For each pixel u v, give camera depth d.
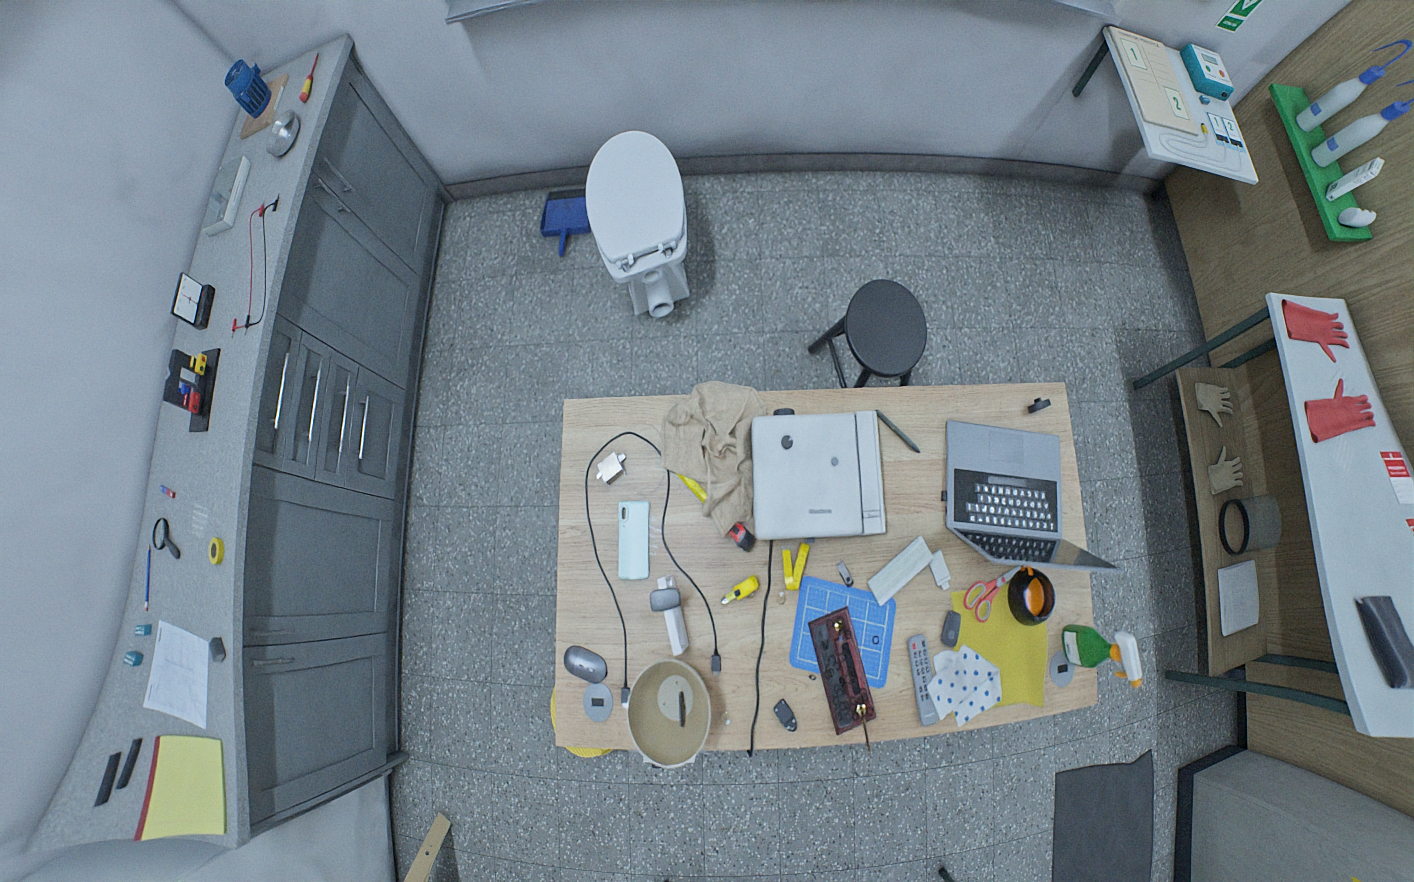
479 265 2.095
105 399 0.883
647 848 1.596
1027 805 1.580
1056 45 1.480
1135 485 1.819
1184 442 1.849
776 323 1.999
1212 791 1.340
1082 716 1.638
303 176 1.185
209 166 1.173
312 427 1.269
